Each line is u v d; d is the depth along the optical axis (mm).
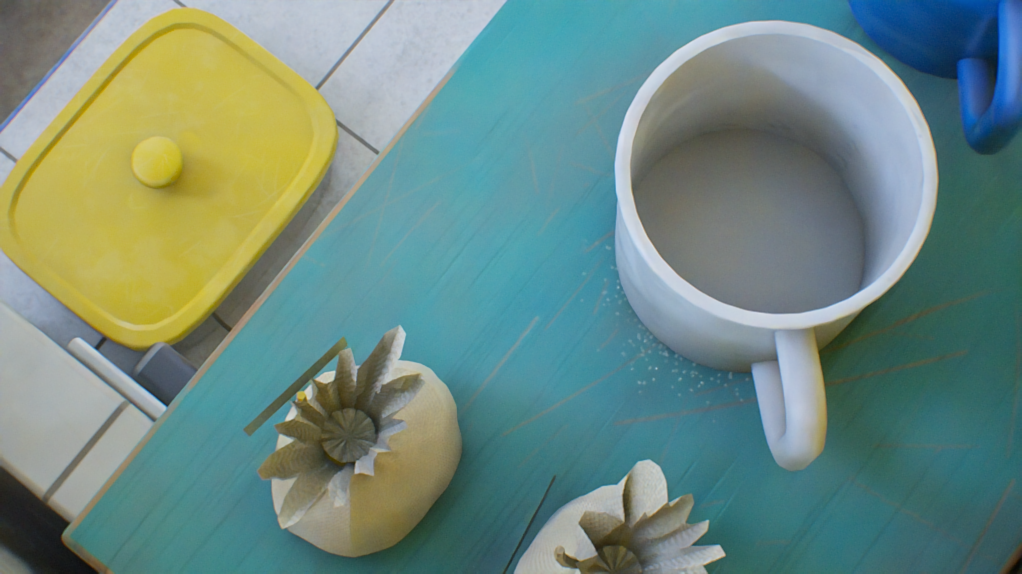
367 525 513
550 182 568
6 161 1180
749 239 559
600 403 552
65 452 741
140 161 1073
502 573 540
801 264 557
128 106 1109
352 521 508
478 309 559
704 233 560
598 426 550
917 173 491
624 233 505
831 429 549
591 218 566
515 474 547
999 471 546
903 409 550
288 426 476
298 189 1096
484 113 574
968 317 557
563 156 570
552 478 546
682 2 582
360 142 1181
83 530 544
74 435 743
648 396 552
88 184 1096
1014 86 502
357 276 562
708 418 550
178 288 1082
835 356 555
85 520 544
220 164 1098
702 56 498
